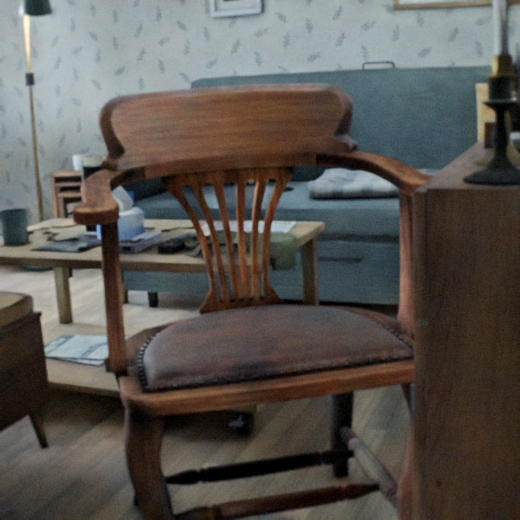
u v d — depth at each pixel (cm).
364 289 295.0
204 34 393.3
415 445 98.0
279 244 211.8
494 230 89.1
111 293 124.3
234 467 151.4
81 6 416.3
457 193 89.9
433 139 341.7
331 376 121.8
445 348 94.0
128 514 170.4
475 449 94.9
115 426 217.8
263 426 213.4
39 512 171.8
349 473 184.0
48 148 441.5
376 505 168.5
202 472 150.3
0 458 199.4
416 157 346.2
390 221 285.7
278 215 301.5
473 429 94.5
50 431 215.7
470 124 334.7
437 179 101.3
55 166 442.0
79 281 389.4
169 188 158.2
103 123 149.5
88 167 241.8
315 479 182.3
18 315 191.6
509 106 91.3
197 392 118.4
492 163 93.4
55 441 209.2
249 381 121.5
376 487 141.9
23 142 447.3
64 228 261.3
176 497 177.3
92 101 424.9
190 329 140.7
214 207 312.6
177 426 216.2
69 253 219.8
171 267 201.8
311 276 244.2
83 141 431.8
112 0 408.7
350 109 158.5
